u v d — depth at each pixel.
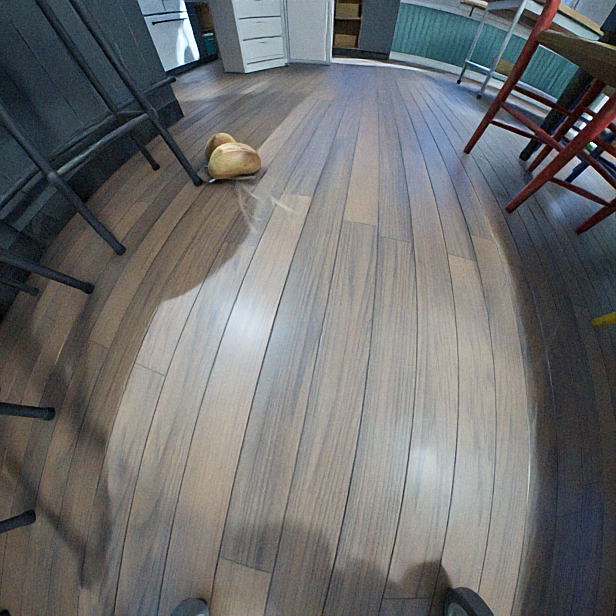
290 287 0.351
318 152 0.557
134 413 0.250
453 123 0.786
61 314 0.317
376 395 0.277
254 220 0.422
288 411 0.267
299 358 0.300
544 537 0.158
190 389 0.274
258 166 0.485
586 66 0.224
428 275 0.367
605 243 0.465
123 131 0.270
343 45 1.871
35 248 0.370
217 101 0.890
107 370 0.275
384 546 0.184
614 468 0.181
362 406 0.272
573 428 0.230
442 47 1.827
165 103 0.669
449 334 0.316
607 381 0.259
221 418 0.258
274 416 0.263
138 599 0.121
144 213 0.448
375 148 0.581
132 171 0.563
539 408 0.253
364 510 0.208
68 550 0.131
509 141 0.778
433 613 0.130
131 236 0.412
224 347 0.304
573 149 0.262
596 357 0.285
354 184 0.483
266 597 0.149
